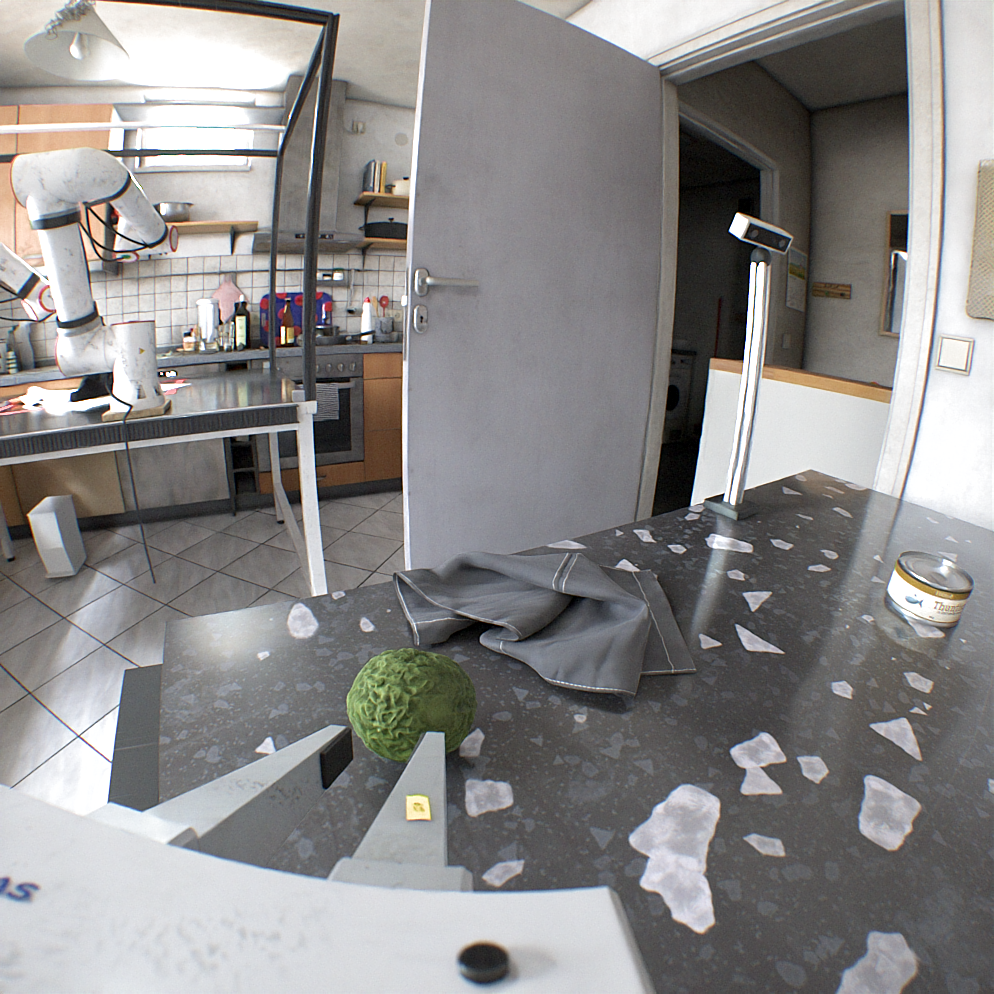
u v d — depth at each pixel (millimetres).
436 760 136
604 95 1177
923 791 169
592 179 1250
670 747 233
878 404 1140
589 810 195
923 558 369
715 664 304
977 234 636
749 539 514
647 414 1686
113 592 1497
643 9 1225
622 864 164
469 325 1205
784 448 1390
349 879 60
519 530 1476
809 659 298
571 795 205
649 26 1229
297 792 116
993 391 672
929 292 747
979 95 544
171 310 2308
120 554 1784
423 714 197
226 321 2504
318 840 168
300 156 2198
